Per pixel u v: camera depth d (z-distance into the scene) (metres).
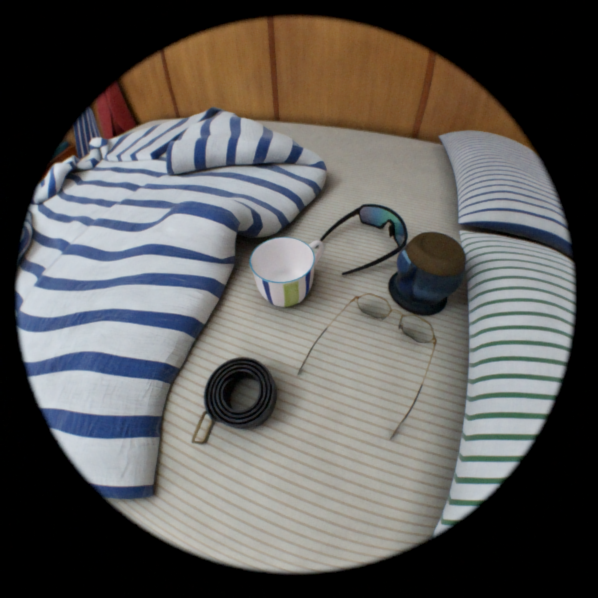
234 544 0.223
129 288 0.377
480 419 0.222
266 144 0.570
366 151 0.788
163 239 0.419
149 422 0.284
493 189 0.465
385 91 0.833
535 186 0.452
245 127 0.613
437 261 0.320
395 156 0.765
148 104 1.194
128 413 0.277
